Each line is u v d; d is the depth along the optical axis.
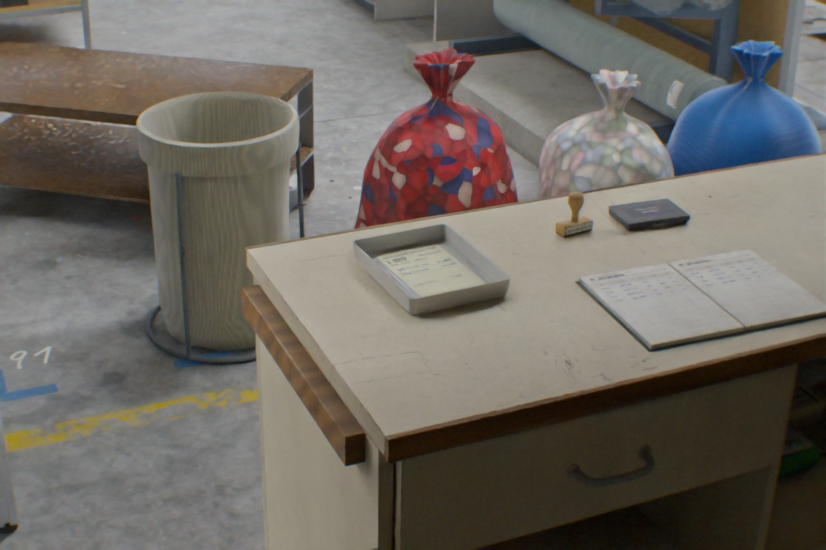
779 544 2.011
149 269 3.988
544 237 2.027
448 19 5.898
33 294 3.829
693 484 1.776
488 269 1.886
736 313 1.788
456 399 1.598
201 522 2.859
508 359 1.687
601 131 3.813
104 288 3.870
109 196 4.091
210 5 6.812
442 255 1.949
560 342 1.729
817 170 2.301
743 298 1.828
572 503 1.695
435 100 3.663
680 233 2.047
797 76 5.851
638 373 1.658
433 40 6.251
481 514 1.637
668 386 1.665
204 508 2.905
